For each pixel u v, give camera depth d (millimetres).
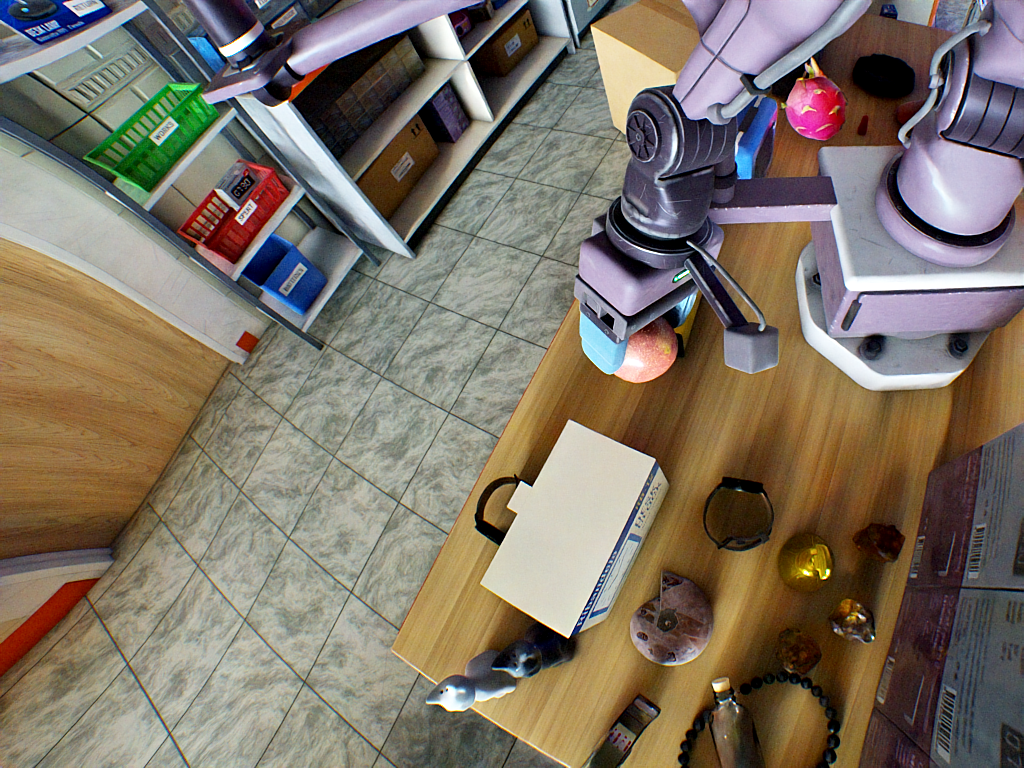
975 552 295
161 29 1183
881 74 795
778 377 539
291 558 1339
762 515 462
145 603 1291
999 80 263
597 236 314
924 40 838
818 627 394
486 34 1996
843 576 416
